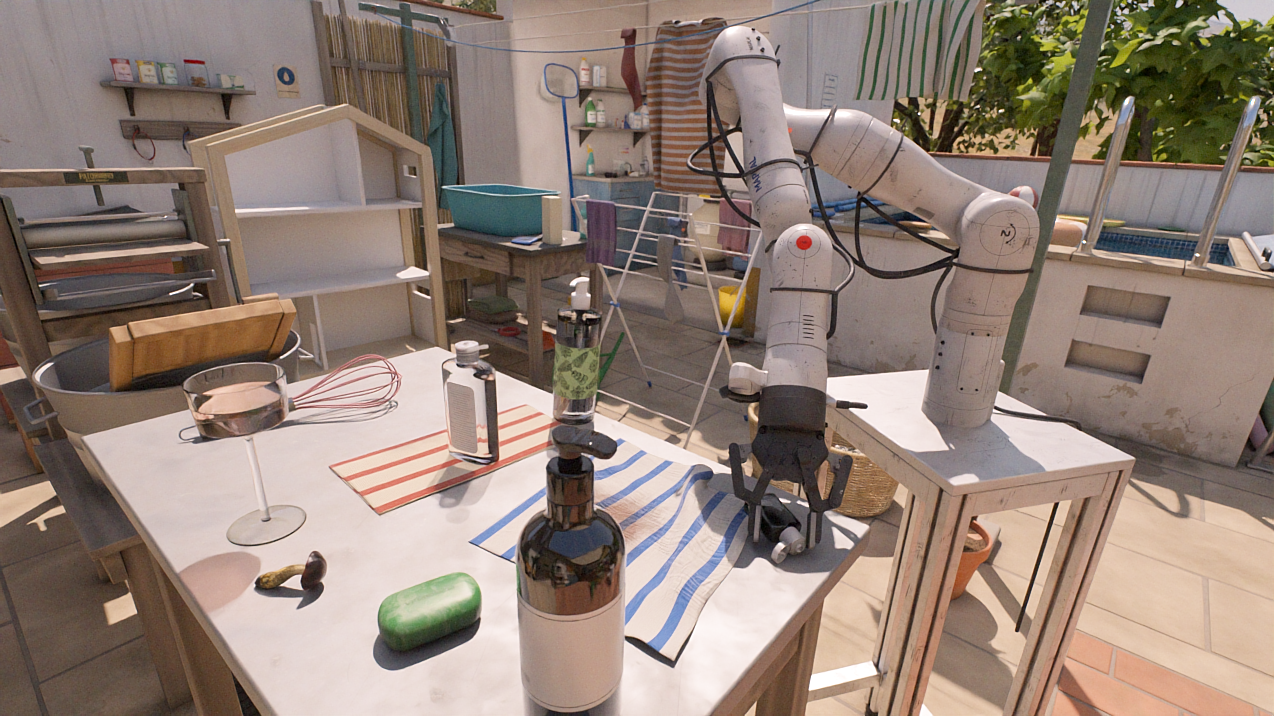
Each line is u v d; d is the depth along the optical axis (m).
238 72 3.515
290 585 0.589
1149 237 3.724
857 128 0.830
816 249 0.709
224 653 0.528
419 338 3.022
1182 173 3.724
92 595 1.687
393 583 0.597
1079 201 4.080
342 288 2.552
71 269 2.518
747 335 4.112
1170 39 4.144
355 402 0.980
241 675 0.502
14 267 1.436
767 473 0.681
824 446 0.679
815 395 0.678
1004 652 1.614
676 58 2.541
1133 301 2.786
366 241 2.802
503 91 4.858
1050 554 2.012
